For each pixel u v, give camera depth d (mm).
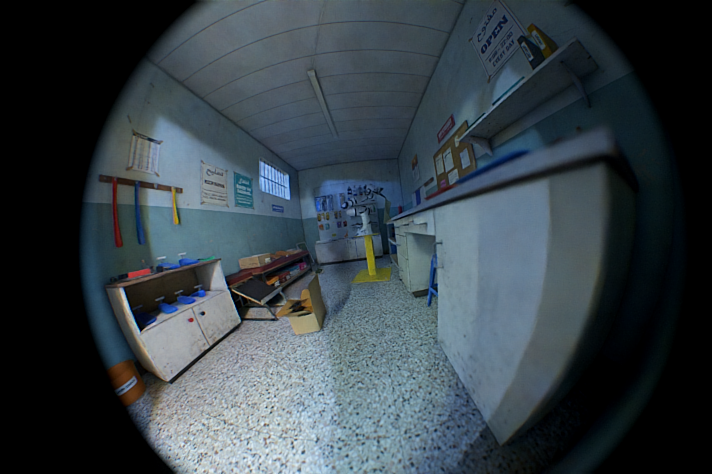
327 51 663
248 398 334
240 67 503
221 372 408
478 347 309
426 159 1681
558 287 127
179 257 589
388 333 818
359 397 425
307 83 936
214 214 955
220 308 677
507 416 166
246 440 179
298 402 377
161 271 340
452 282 448
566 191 106
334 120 1609
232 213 1195
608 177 61
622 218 82
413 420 321
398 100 1390
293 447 210
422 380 479
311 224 3101
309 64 740
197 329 465
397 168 3173
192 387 258
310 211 3060
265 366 528
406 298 1239
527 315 177
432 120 1293
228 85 589
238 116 974
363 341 764
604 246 72
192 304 503
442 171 1341
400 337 771
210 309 596
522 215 181
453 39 553
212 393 285
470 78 623
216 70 407
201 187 784
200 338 465
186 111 449
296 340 764
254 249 1535
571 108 220
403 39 631
